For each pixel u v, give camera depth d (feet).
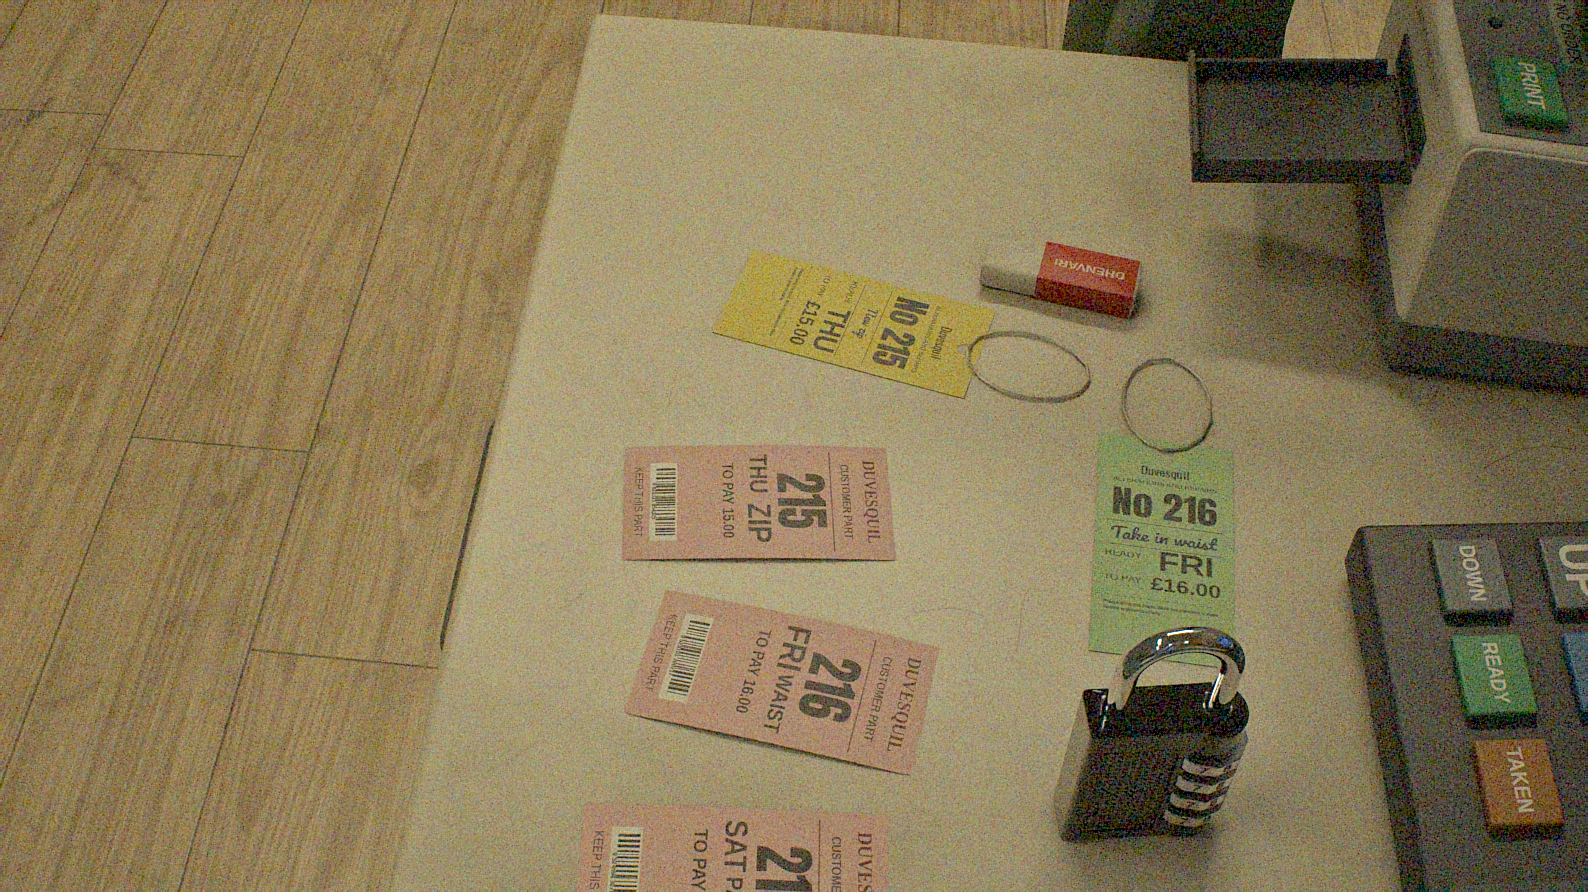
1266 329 2.492
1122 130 2.753
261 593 5.776
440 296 6.663
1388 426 2.385
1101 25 3.409
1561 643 2.033
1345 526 2.273
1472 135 2.172
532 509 2.237
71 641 5.620
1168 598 2.188
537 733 2.033
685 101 2.751
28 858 5.125
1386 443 2.366
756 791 1.997
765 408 2.359
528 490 2.256
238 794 5.305
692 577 2.181
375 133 7.237
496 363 6.460
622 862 1.931
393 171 7.094
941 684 2.098
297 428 6.228
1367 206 2.590
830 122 2.733
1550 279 2.287
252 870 5.147
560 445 2.305
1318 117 2.477
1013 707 2.081
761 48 2.843
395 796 5.330
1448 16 2.329
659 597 2.160
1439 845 1.885
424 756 2.008
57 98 7.320
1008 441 2.340
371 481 6.092
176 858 5.157
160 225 6.851
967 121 2.749
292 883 5.128
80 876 5.100
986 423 2.359
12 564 5.799
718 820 1.966
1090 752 1.844
